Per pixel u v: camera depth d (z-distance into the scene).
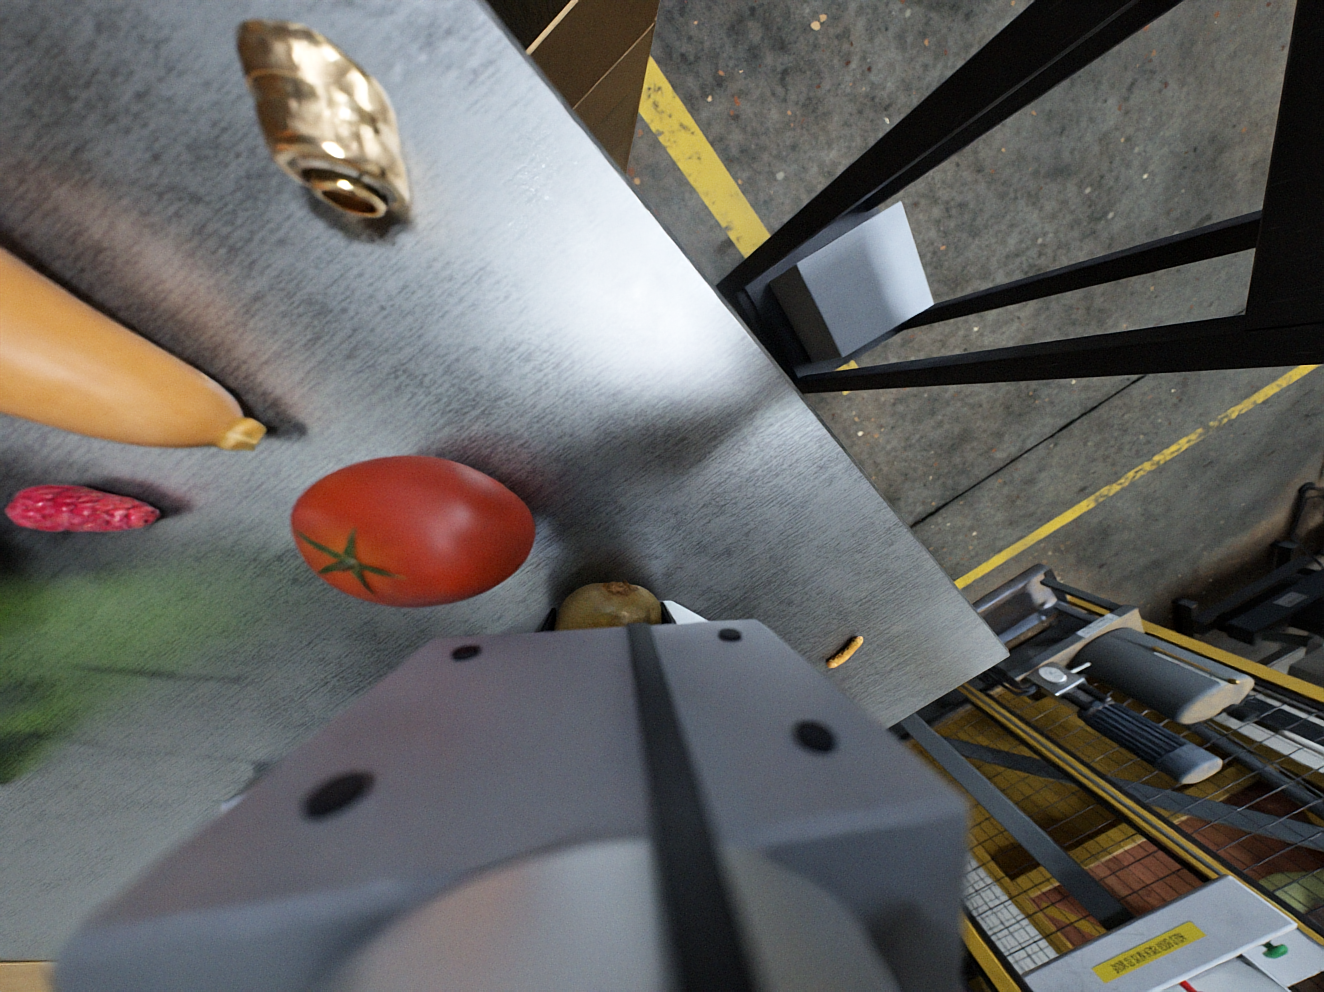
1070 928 1.366
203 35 0.079
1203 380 1.297
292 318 0.104
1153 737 1.150
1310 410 1.527
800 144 0.723
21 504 0.098
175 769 0.168
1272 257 0.225
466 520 0.093
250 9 0.079
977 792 1.267
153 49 0.079
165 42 0.079
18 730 0.143
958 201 0.838
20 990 0.215
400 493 0.088
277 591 0.140
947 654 0.278
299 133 0.073
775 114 0.693
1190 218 0.990
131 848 0.184
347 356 0.111
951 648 0.275
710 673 0.074
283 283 0.101
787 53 0.658
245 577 0.135
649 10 0.362
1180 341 0.284
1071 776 1.368
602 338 0.125
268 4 0.079
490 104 0.094
